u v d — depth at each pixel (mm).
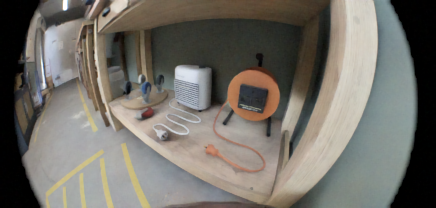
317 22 322
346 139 121
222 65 718
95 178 392
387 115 53
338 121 124
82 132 658
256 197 306
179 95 677
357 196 65
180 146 430
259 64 534
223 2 295
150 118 569
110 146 633
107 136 707
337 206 102
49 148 314
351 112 109
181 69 607
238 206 103
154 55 957
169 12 392
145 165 578
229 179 323
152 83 1016
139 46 916
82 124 743
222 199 460
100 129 754
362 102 93
